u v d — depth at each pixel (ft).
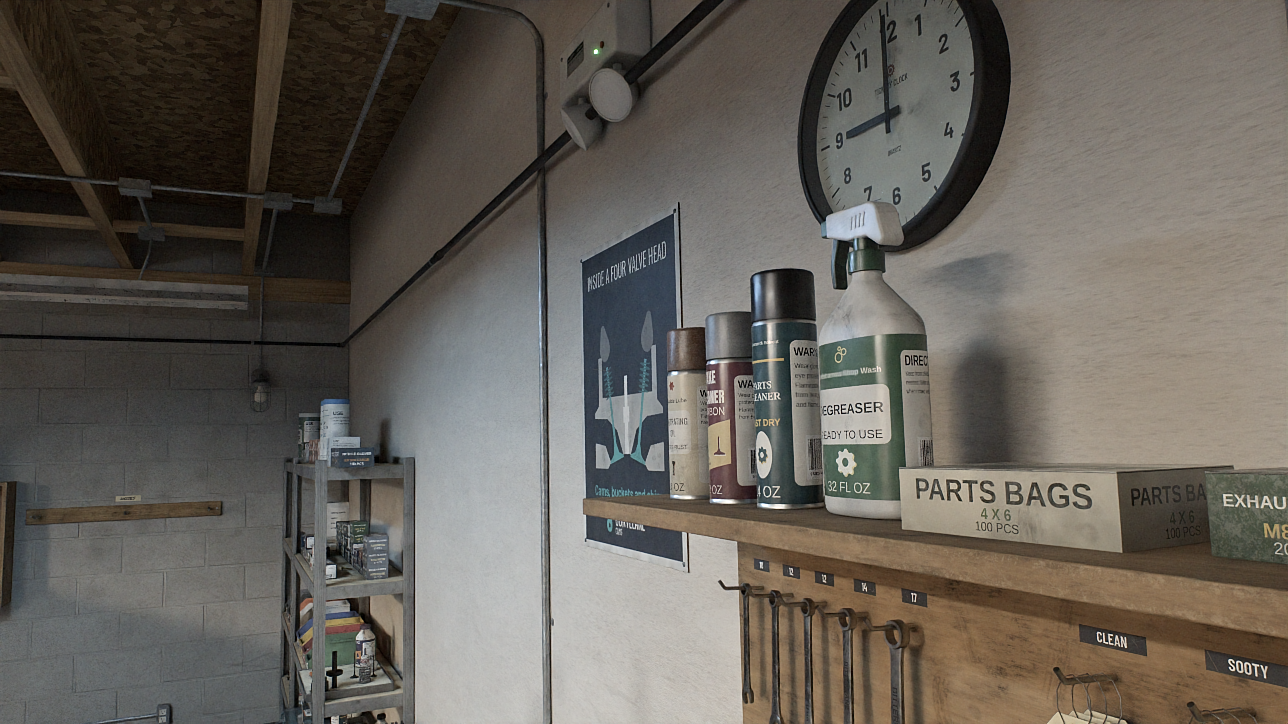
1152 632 2.101
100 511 15.475
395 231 12.932
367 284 15.478
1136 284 2.325
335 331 17.556
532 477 6.890
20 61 7.505
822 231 2.685
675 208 4.735
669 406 3.389
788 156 3.799
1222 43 2.136
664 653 4.766
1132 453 2.326
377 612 13.703
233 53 10.375
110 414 15.738
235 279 16.733
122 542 15.641
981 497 1.869
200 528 16.185
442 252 9.232
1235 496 1.483
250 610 16.413
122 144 13.336
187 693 15.842
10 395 15.120
